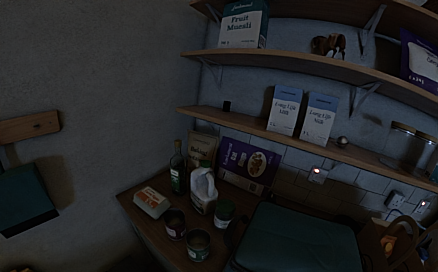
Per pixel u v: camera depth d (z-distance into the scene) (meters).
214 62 0.671
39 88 0.181
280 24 0.526
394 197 0.340
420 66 0.162
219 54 0.491
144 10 0.389
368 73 0.250
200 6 0.508
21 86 0.127
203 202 0.502
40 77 0.175
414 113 0.281
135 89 0.501
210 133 0.868
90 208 0.390
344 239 0.215
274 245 0.225
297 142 0.405
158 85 0.596
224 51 0.464
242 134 0.754
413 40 0.162
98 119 0.393
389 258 0.160
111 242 0.480
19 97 0.128
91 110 0.361
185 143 0.886
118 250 0.518
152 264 0.776
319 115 0.381
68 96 0.275
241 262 0.194
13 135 0.119
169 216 0.424
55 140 0.257
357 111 0.444
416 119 0.278
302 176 0.624
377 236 0.188
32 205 0.147
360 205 0.471
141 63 0.484
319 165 0.571
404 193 0.325
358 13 0.270
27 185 0.141
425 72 0.152
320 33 0.448
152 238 0.375
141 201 0.455
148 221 0.439
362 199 0.464
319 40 0.425
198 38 0.703
